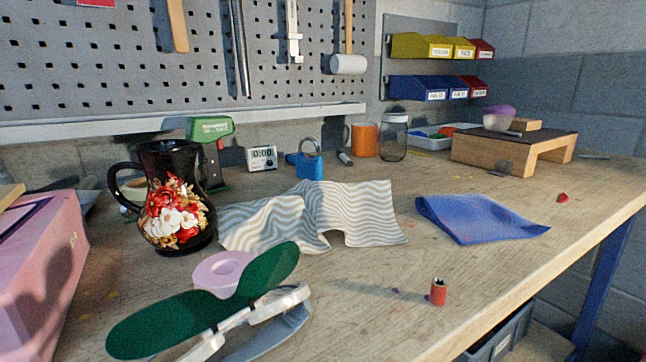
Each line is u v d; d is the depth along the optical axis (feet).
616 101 3.095
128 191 1.867
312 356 0.826
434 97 3.029
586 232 1.462
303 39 2.660
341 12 2.790
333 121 3.170
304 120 2.985
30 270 0.800
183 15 1.981
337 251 1.322
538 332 3.500
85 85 1.937
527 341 3.383
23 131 1.582
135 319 0.596
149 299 1.044
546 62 3.547
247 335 0.895
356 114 3.313
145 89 2.120
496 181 2.179
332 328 0.917
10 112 1.784
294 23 2.449
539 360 3.156
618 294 3.385
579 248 1.417
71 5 1.800
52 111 1.884
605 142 3.231
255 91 2.553
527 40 3.670
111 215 1.690
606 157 2.690
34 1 1.713
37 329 0.774
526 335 3.421
